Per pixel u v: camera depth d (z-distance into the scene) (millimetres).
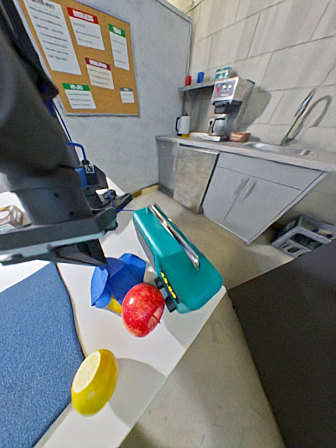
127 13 822
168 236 218
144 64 1054
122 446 447
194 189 1403
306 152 863
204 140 1175
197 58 1213
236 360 624
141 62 1033
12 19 148
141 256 348
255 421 484
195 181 1333
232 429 472
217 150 1065
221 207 1254
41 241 101
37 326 224
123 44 890
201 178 1248
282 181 768
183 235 215
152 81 1170
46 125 60
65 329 221
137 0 813
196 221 1505
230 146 909
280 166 743
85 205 126
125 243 385
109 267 207
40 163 70
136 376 182
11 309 244
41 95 85
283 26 748
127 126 1265
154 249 205
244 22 866
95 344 209
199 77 1177
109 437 143
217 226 1434
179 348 206
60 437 142
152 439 458
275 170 772
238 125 1135
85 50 796
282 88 880
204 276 162
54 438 142
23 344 205
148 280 296
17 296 262
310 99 759
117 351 203
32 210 95
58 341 208
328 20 624
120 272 298
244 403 521
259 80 953
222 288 281
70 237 104
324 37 659
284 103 907
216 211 1332
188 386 561
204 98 1343
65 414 155
